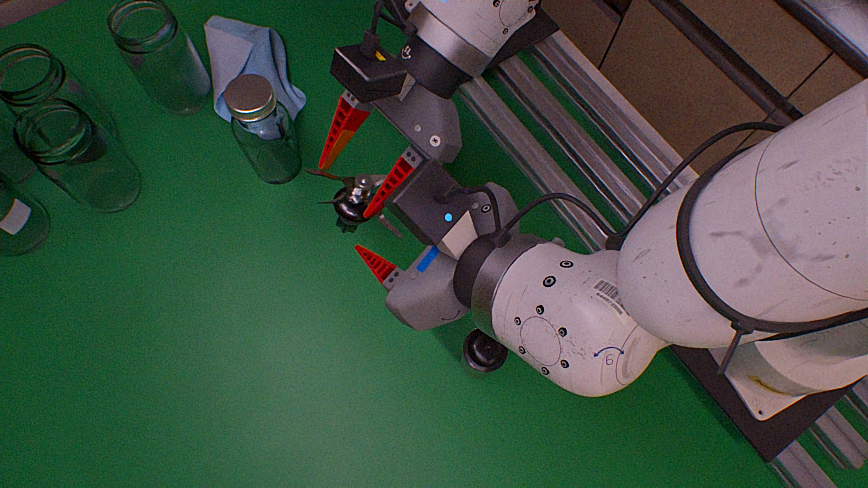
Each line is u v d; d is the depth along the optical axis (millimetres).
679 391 623
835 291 211
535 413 607
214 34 745
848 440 587
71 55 751
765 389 563
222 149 709
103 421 584
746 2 943
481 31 446
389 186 520
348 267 659
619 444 599
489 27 446
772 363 525
